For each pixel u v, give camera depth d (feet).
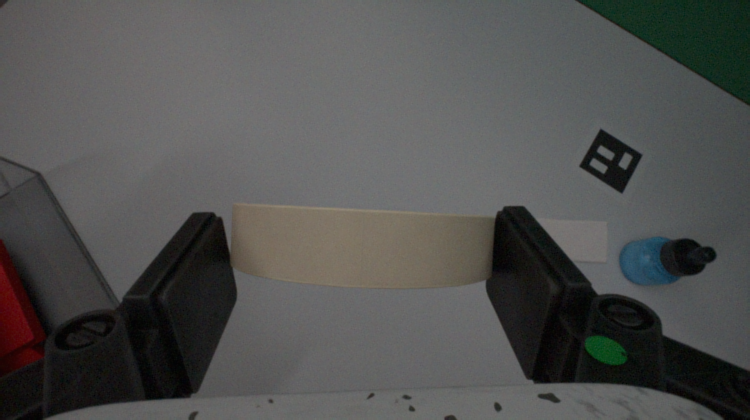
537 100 1.554
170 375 0.273
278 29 1.550
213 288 0.339
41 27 1.492
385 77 1.535
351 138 1.474
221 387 1.271
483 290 1.387
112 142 1.416
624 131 1.550
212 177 1.412
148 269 0.274
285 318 1.327
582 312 0.272
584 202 1.478
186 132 1.440
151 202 1.380
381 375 1.308
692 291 1.432
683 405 0.164
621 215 1.476
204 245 0.322
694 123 1.577
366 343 1.326
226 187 1.407
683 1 1.431
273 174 1.427
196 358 0.301
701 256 1.155
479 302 1.377
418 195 1.444
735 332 1.410
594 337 0.227
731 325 1.415
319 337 1.321
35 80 1.447
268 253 0.298
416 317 1.354
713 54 1.526
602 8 1.630
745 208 1.513
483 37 1.599
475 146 1.498
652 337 0.229
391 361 1.319
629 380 0.202
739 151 1.563
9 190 1.161
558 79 1.580
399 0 1.611
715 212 1.502
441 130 1.503
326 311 1.340
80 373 0.204
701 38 1.502
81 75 1.461
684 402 0.166
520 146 1.509
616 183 1.501
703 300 1.428
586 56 1.610
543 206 1.465
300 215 0.286
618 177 1.506
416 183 1.453
